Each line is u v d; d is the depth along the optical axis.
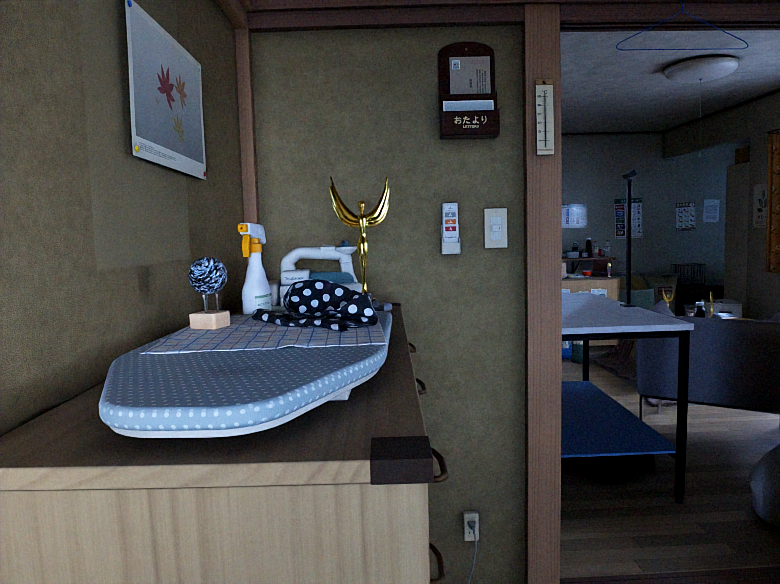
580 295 3.309
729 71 3.968
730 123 5.601
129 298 0.887
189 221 1.172
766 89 4.866
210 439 0.533
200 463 0.476
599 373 4.490
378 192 1.665
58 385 0.685
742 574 1.837
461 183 1.664
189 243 1.169
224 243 1.424
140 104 0.908
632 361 4.596
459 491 1.759
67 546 0.483
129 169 0.899
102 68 0.816
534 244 1.646
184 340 0.809
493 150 1.655
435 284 1.693
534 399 1.693
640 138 6.981
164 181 1.043
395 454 0.483
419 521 0.483
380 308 1.126
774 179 4.809
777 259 4.855
